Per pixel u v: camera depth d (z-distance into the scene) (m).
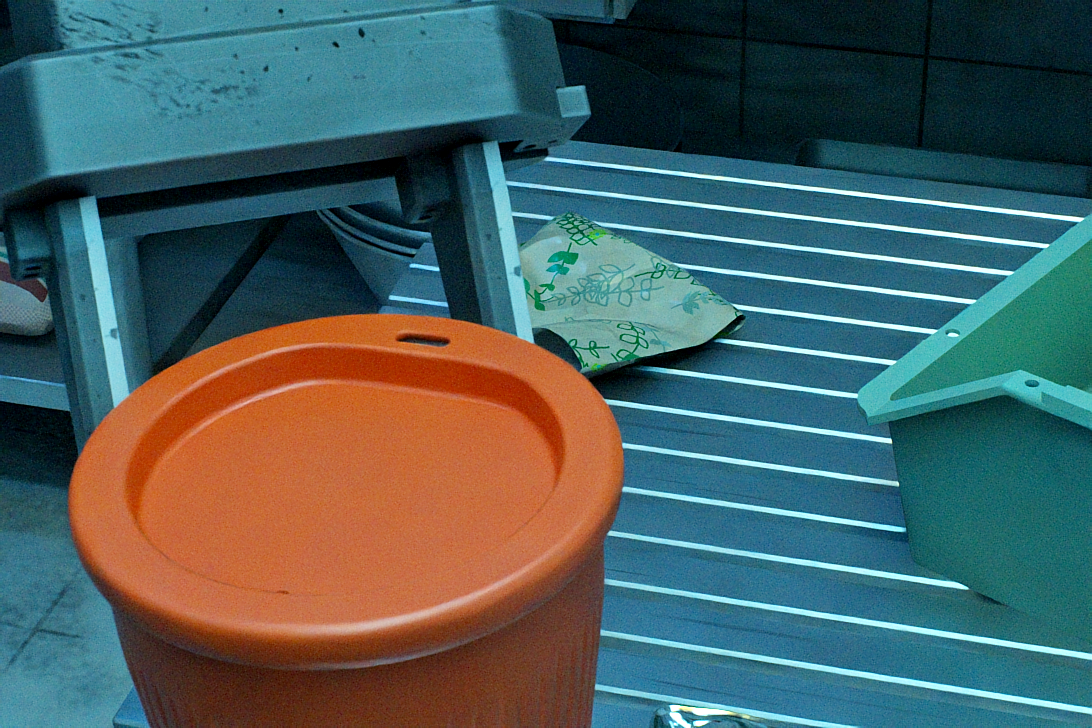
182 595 0.366
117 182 0.422
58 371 2.128
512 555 0.370
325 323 0.434
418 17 0.433
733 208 1.312
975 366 1.047
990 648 0.982
